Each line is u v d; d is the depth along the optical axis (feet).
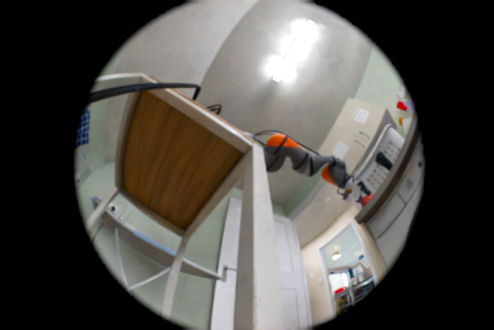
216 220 5.182
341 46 3.771
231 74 4.938
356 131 3.470
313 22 3.314
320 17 3.024
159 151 1.081
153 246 2.010
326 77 4.749
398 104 2.179
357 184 1.983
